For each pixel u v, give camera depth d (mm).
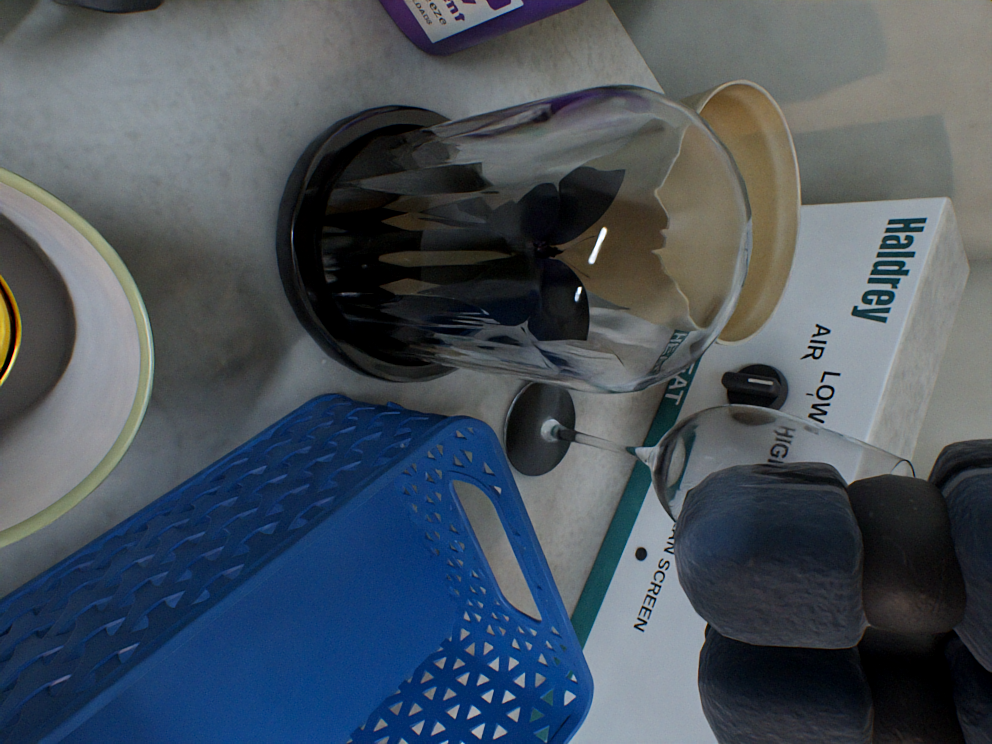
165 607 213
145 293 280
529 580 323
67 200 258
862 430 434
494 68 390
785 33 525
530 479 459
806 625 59
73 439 198
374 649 379
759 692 66
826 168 641
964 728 61
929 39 480
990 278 649
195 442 303
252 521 244
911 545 55
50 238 200
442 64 365
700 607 64
